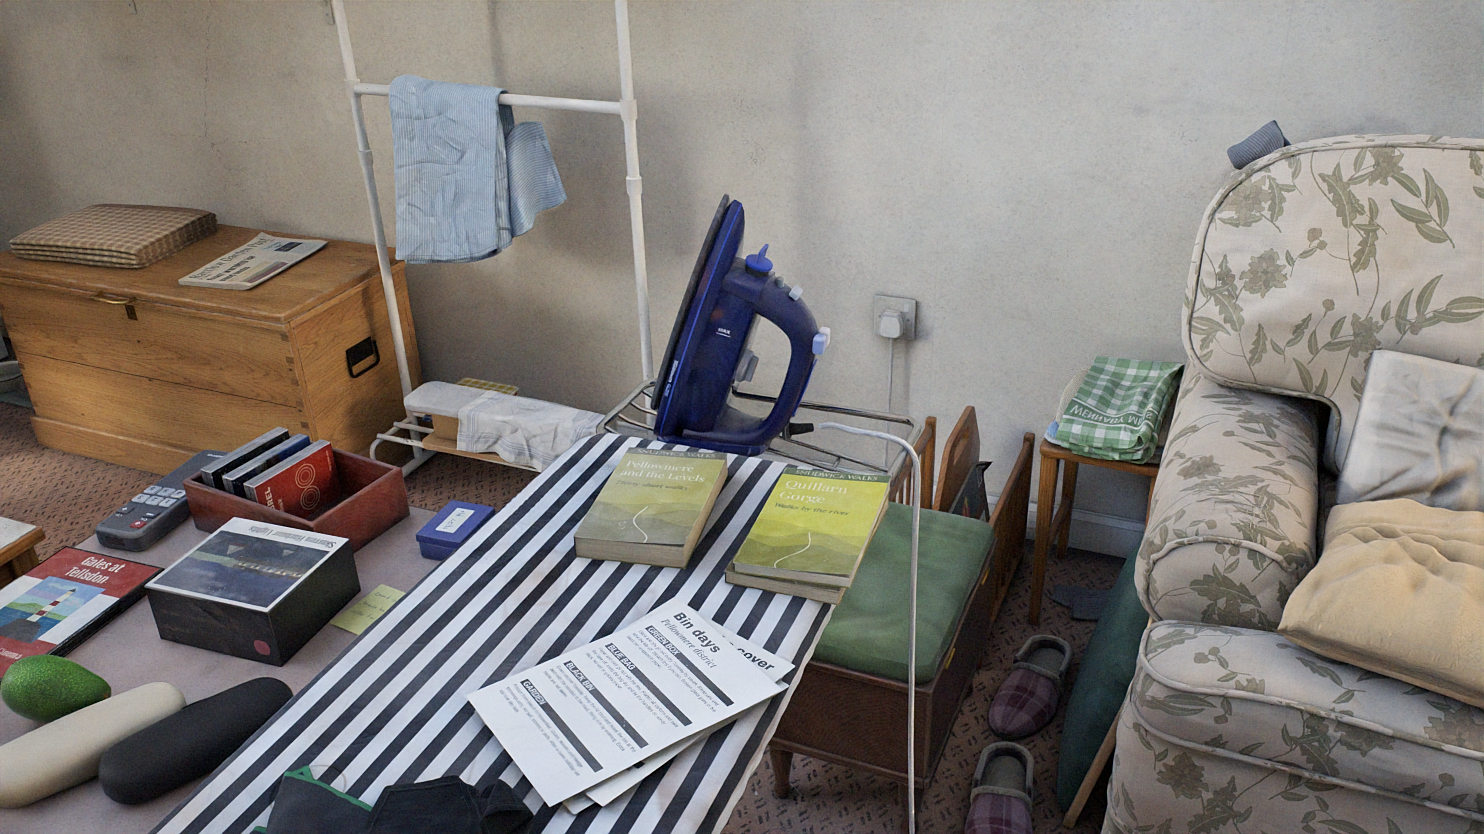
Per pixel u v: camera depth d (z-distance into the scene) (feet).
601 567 3.800
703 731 3.093
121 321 8.958
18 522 4.499
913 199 7.671
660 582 3.722
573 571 3.787
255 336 8.443
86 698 3.466
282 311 8.209
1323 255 5.531
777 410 4.588
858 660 5.600
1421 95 6.297
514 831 2.819
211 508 4.307
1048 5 6.835
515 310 9.381
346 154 9.369
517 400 8.538
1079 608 7.612
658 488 4.054
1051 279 7.539
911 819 5.311
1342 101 6.456
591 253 8.854
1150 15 6.647
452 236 8.175
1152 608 5.246
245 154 9.792
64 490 9.385
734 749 3.072
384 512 4.332
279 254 9.104
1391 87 6.336
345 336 8.848
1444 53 6.174
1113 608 6.302
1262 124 6.663
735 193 8.161
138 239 9.116
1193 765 4.989
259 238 9.415
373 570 4.148
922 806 6.248
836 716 5.818
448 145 7.903
